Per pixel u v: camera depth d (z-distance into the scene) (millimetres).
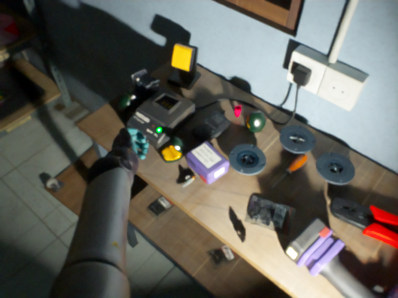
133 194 1769
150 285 1511
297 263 734
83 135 2031
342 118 915
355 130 911
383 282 726
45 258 1579
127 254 1595
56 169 1881
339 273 686
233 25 970
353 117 891
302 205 835
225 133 973
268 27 897
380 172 897
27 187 1809
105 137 959
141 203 1409
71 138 2016
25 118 1969
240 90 1082
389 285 722
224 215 817
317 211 826
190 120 1002
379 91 801
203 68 1146
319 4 771
